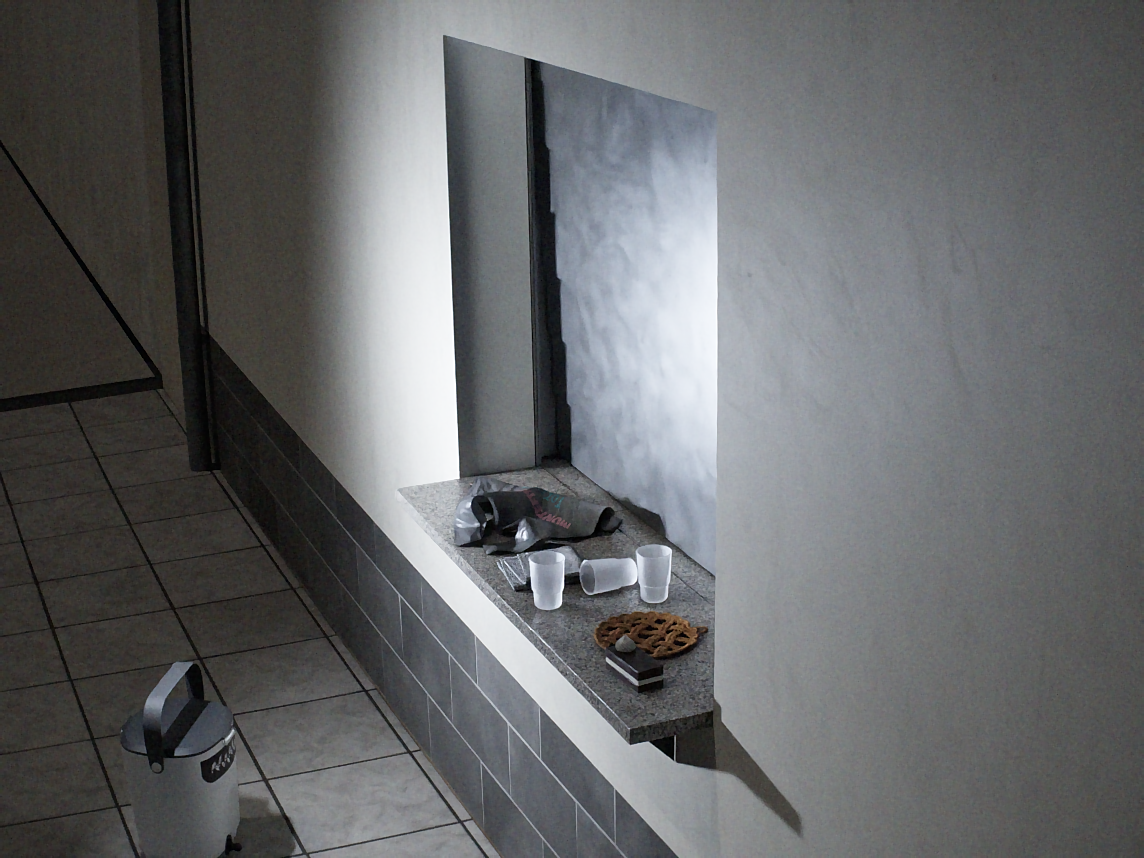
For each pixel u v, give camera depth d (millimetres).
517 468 4359
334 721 5138
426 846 4488
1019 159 2119
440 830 4562
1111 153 1953
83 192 10266
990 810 2370
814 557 2748
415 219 4344
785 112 2633
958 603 2388
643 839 3554
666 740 3325
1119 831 2100
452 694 4620
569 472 4332
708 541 3723
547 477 4297
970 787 2412
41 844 4481
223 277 6576
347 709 5207
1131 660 2046
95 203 9828
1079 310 2056
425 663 4811
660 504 3921
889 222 2417
